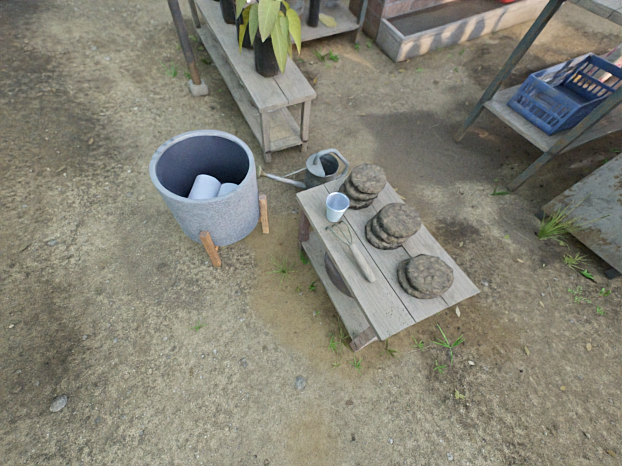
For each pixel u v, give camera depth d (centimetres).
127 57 233.6
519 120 173.5
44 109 197.9
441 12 265.8
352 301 132.4
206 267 148.0
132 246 152.7
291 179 182.6
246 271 148.2
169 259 149.5
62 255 148.0
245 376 124.0
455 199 181.3
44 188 167.5
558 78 183.0
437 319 141.5
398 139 207.2
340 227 111.8
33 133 187.4
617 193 143.4
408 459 114.6
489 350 136.3
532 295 151.4
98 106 204.0
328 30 247.7
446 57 260.0
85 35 242.5
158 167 118.7
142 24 257.7
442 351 134.3
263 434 114.9
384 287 99.9
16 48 226.4
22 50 226.0
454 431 119.9
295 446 113.7
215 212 113.1
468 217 174.4
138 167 179.6
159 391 120.6
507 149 206.1
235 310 137.7
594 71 187.8
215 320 134.9
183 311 136.5
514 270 158.1
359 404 121.5
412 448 116.2
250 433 114.8
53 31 240.3
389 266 104.2
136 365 124.8
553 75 196.1
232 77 215.1
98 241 152.8
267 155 182.6
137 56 235.4
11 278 141.1
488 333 140.0
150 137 193.3
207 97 217.9
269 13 132.2
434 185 186.3
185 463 110.1
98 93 210.4
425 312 96.4
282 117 195.6
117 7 266.8
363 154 197.7
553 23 291.2
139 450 111.5
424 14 268.5
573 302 151.2
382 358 130.9
